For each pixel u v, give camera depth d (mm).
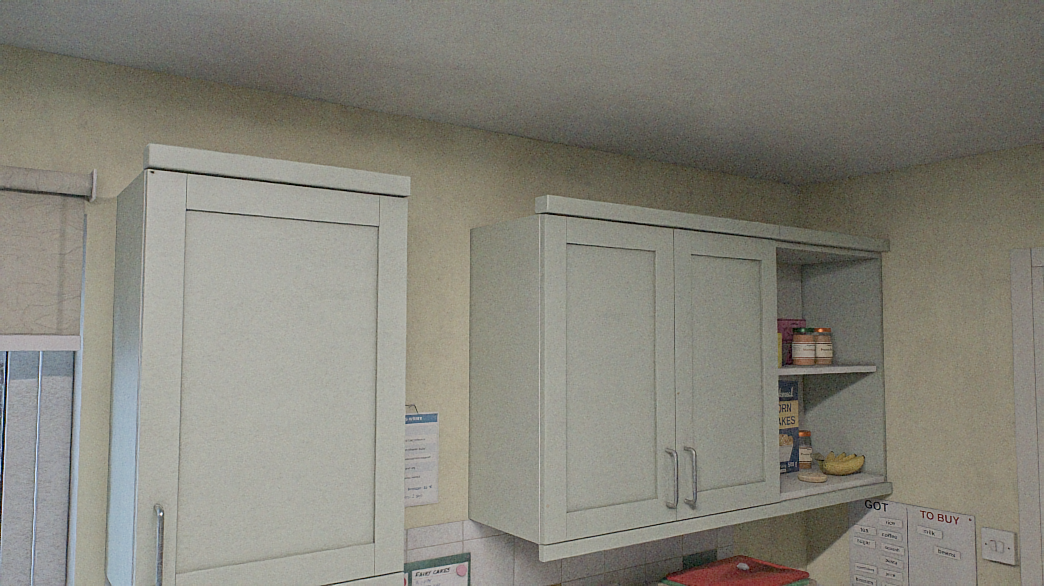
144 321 1271
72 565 1502
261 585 1356
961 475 2300
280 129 1735
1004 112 1870
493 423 1878
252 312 1377
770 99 1773
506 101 1792
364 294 1498
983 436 2254
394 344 1520
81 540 1481
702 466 1999
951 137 2103
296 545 1401
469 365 1978
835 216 2669
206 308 1334
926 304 2403
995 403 2231
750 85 1675
